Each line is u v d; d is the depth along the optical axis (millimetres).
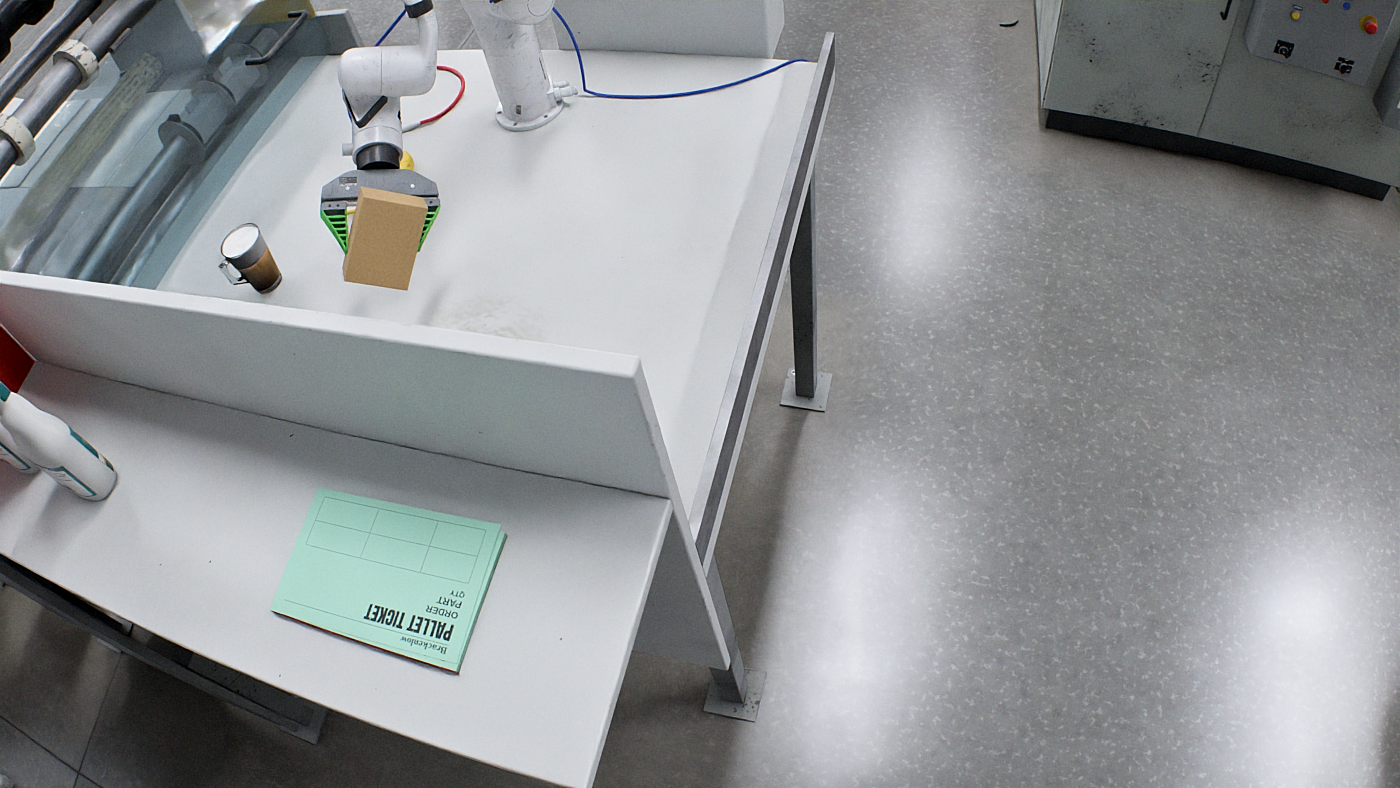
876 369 2325
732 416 1041
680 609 1103
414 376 729
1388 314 2257
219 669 1571
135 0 1549
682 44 1533
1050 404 2215
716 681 1736
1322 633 1775
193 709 1944
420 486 841
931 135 2813
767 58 1519
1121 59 2431
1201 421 2137
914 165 2738
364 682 733
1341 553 1877
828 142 2830
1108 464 2102
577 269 1272
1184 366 2235
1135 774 1679
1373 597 1797
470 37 3434
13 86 1450
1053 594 1937
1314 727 1655
